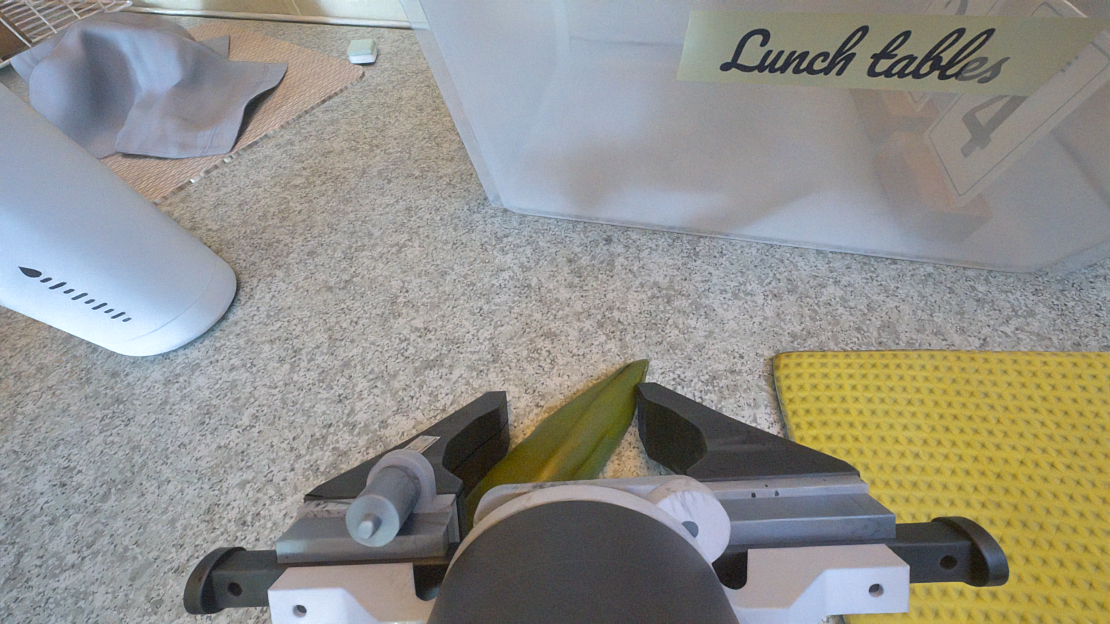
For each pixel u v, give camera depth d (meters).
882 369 0.181
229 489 0.177
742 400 0.189
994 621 0.131
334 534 0.088
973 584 0.080
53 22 0.487
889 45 0.134
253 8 0.497
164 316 0.201
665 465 0.147
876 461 0.160
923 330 0.205
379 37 0.448
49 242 0.155
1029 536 0.143
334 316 0.229
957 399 0.172
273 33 0.470
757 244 0.244
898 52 0.135
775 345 0.204
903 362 0.182
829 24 0.132
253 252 0.262
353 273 0.247
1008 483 0.153
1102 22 0.118
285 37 0.461
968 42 0.129
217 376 0.210
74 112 0.319
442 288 0.237
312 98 0.369
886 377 0.179
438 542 0.086
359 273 0.247
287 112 0.356
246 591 0.086
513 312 0.224
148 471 0.184
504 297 0.231
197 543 0.166
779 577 0.074
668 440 0.144
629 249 0.247
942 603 0.134
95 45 0.327
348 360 0.212
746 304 0.220
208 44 0.446
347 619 0.079
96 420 0.200
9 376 0.217
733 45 0.143
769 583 0.073
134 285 0.185
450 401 0.196
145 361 0.218
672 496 0.071
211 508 0.173
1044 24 0.121
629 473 0.173
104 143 0.336
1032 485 0.152
